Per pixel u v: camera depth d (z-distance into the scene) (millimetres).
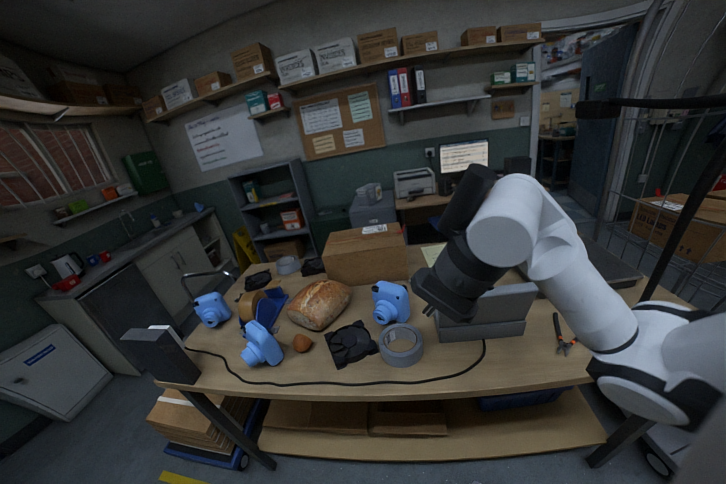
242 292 1029
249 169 2584
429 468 983
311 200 2784
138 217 2418
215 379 630
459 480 912
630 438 650
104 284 1561
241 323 747
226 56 2092
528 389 473
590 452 858
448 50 1743
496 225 222
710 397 163
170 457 1151
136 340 543
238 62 1918
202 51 2070
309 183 2702
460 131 2281
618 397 230
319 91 2220
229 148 2566
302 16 1889
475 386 493
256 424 1310
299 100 2259
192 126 2463
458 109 2183
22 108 1405
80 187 2981
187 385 621
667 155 2076
